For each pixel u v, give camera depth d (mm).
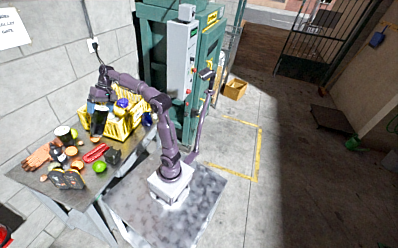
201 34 1408
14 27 792
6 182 953
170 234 887
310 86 4178
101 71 728
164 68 1661
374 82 2764
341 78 3722
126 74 699
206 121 2761
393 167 2371
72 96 1179
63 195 868
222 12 1866
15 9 778
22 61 860
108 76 754
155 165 1179
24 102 921
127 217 923
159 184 895
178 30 1146
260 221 1718
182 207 994
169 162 815
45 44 933
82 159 1030
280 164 2284
